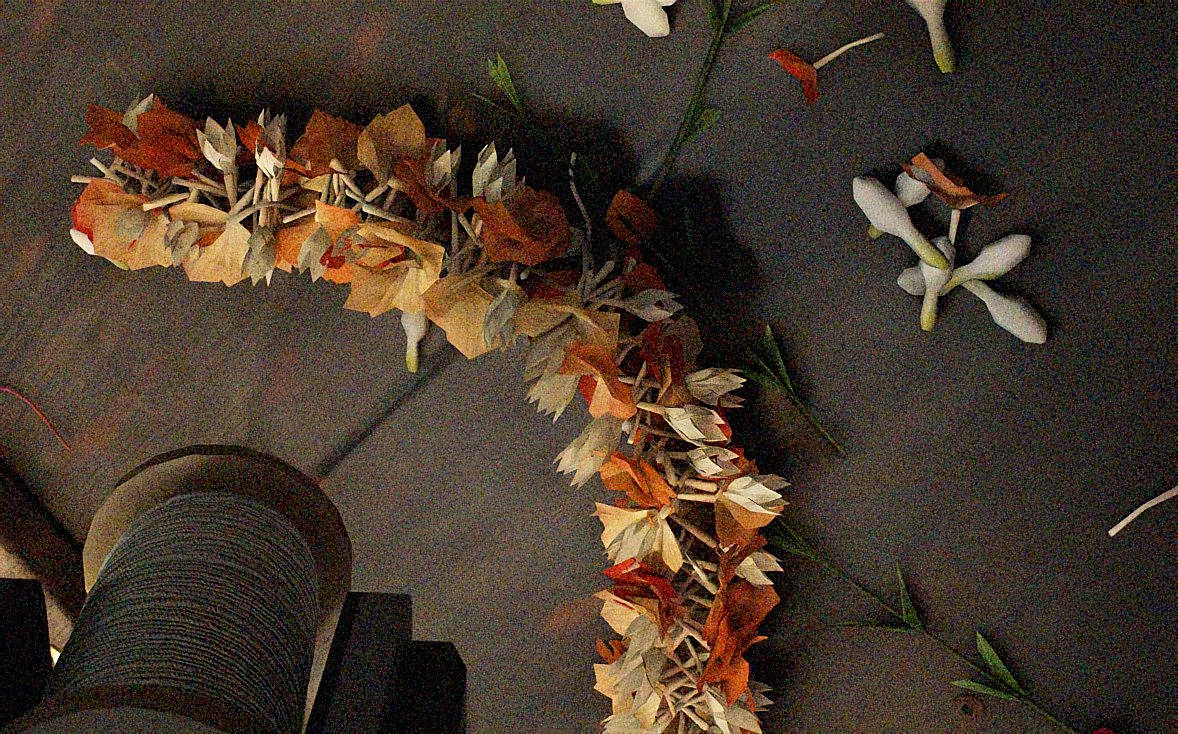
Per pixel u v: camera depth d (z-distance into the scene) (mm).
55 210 352
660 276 285
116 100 329
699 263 280
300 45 300
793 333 278
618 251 287
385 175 285
